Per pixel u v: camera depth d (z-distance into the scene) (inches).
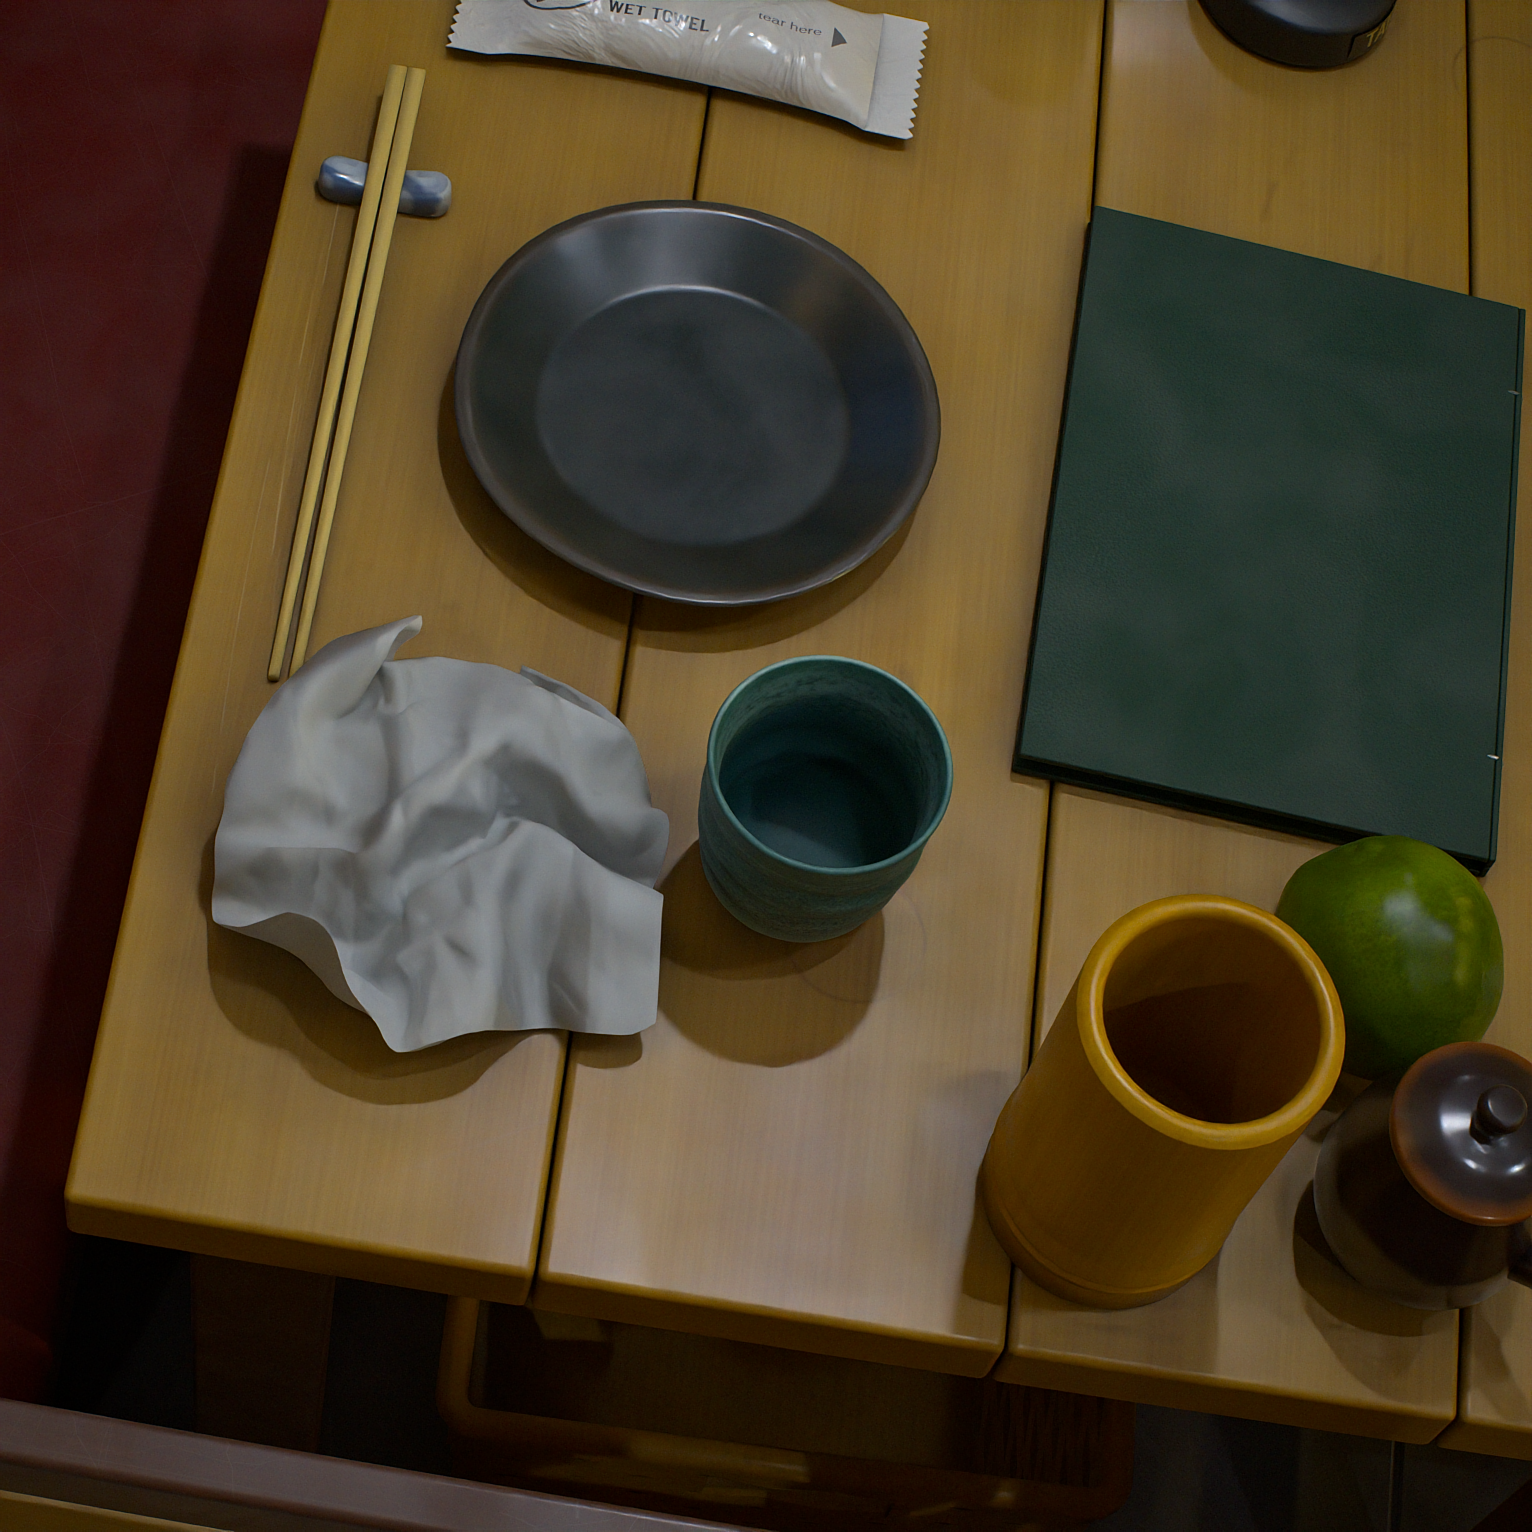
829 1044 40.46
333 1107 39.35
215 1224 38.61
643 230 44.41
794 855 41.15
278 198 57.51
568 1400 66.77
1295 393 44.87
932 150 46.53
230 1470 31.36
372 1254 38.76
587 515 42.69
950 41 47.44
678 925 40.89
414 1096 39.53
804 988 40.73
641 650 42.48
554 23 45.89
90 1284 66.92
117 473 54.71
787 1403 67.28
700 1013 40.43
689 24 46.00
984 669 42.97
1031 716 42.18
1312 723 42.65
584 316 44.11
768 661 42.63
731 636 42.72
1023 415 44.75
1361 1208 38.30
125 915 40.10
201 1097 39.21
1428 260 46.80
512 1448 57.94
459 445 43.47
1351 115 47.80
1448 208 47.27
